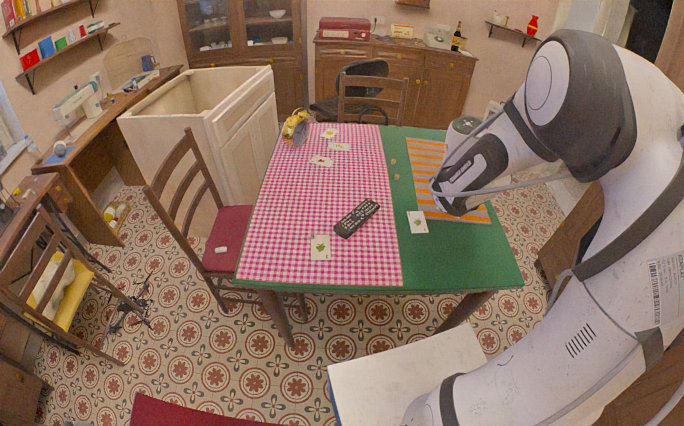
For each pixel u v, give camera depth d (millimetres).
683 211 70
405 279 661
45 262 638
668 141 90
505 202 1975
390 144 1067
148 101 1179
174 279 1427
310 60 2393
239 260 680
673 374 393
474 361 566
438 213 812
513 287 653
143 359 1086
